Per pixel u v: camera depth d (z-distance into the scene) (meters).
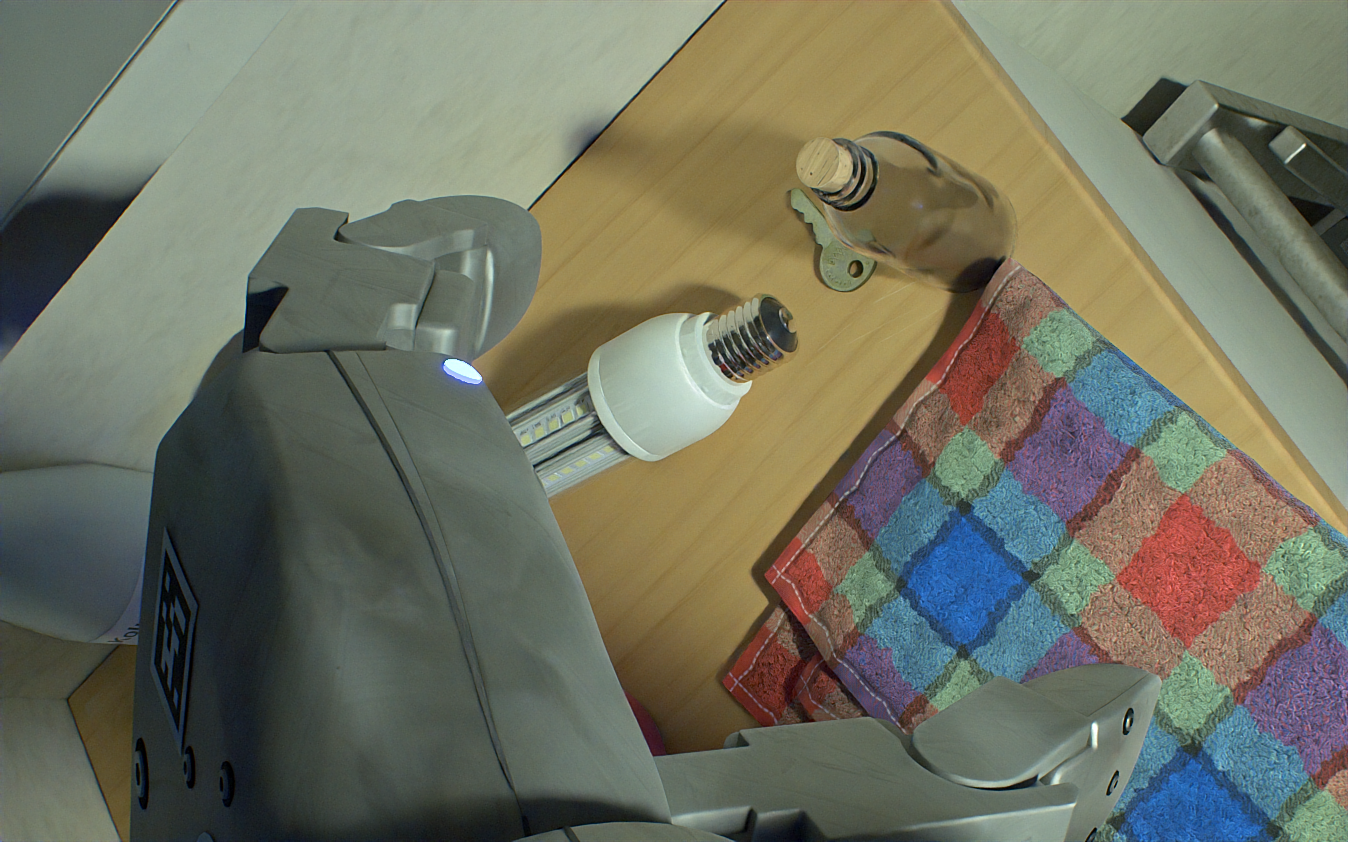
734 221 0.672
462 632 0.170
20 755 0.821
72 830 0.815
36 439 0.699
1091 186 0.613
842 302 0.643
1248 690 0.533
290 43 0.599
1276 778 0.525
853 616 0.610
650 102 0.700
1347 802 0.513
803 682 0.625
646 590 0.677
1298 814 0.521
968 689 0.582
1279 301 0.875
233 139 0.622
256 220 0.660
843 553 0.621
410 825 0.157
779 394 0.654
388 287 0.234
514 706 0.168
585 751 0.168
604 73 0.689
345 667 0.165
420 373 0.203
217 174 0.632
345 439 0.186
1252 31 0.907
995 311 0.593
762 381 0.658
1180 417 0.554
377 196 0.682
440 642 0.169
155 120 0.325
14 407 0.678
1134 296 0.582
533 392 0.718
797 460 0.646
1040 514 0.575
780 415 0.652
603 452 0.662
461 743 0.163
